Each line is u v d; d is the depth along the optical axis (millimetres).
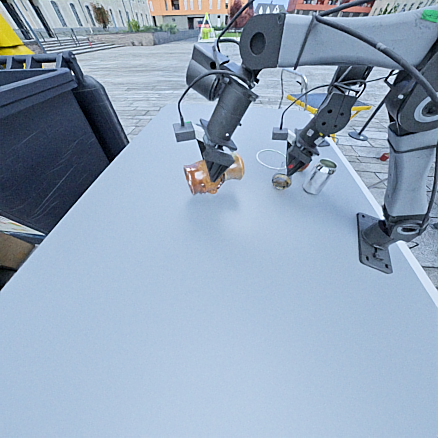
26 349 264
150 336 284
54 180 583
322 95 1542
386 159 1873
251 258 385
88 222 446
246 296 331
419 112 181
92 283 341
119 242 407
